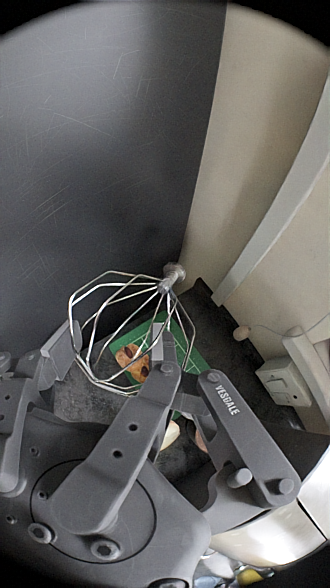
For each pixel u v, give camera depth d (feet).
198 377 0.198
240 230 0.646
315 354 0.489
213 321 1.079
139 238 0.681
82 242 0.525
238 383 0.898
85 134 0.250
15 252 0.380
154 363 0.238
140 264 0.844
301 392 0.514
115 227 0.559
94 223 0.493
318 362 0.472
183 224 0.766
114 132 0.280
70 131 0.225
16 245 0.367
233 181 0.531
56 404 0.792
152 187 0.497
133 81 0.169
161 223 0.678
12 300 0.497
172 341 0.304
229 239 0.732
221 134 0.422
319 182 0.258
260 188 0.453
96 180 0.374
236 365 0.950
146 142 0.343
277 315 0.668
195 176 0.541
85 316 0.934
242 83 0.196
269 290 0.656
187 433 0.743
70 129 0.220
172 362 0.227
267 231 0.485
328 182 0.232
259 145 0.344
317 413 0.531
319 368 0.460
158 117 0.285
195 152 0.440
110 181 0.401
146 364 0.896
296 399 0.551
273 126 0.256
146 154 0.379
